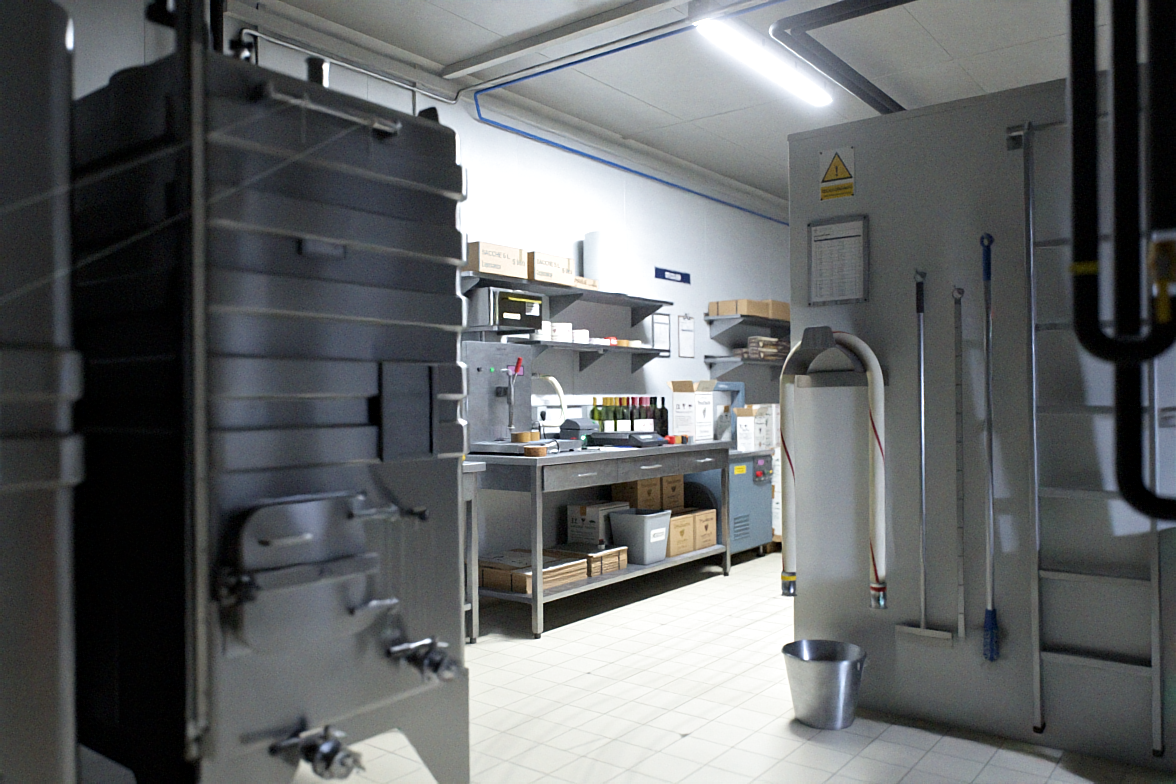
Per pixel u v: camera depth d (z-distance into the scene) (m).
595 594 5.409
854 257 3.380
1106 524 2.880
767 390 8.022
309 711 2.216
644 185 6.486
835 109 5.627
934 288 3.208
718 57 4.752
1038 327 2.912
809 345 3.264
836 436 3.434
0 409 1.686
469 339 5.063
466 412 4.710
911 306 3.258
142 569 2.118
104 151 2.184
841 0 4.085
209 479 2.020
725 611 4.943
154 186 2.033
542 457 4.390
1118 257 1.719
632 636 4.439
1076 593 2.933
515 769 2.849
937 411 3.203
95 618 2.271
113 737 2.238
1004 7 4.175
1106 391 2.879
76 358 1.785
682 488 6.101
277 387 2.129
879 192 3.329
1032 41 4.573
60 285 1.775
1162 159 1.620
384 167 2.392
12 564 1.700
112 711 2.215
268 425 2.134
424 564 2.520
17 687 1.704
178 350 1.938
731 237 7.518
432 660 2.437
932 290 3.212
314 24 4.240
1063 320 2.954
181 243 1.929
